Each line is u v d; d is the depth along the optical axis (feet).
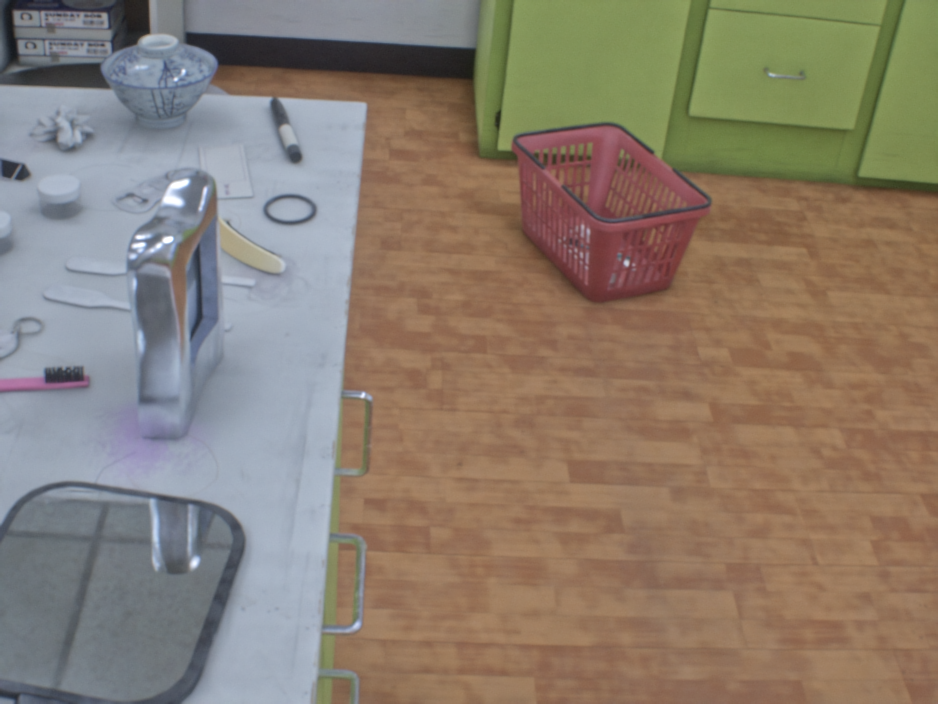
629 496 7.195
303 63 11.835
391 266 9.050
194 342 2.914
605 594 6.533
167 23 10.672
